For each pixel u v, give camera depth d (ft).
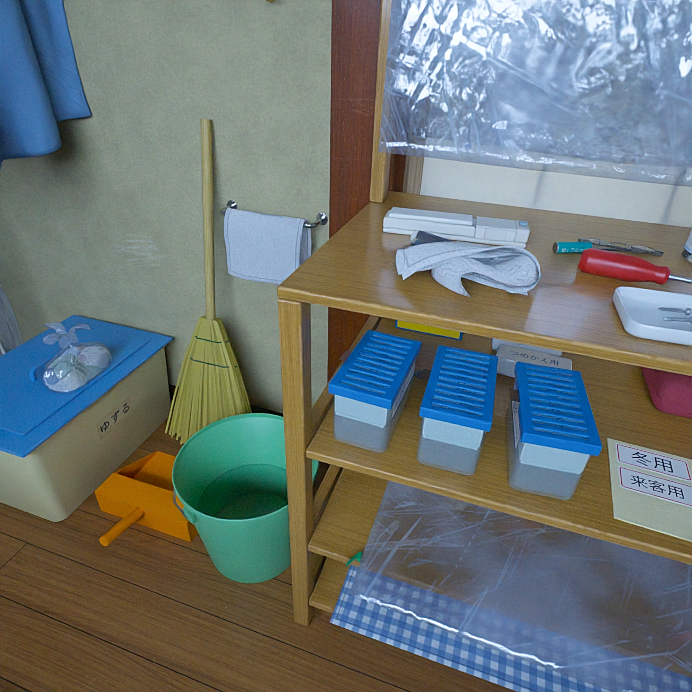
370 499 2.760
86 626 2.895
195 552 3.334
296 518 2.402
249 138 3.106
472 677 2.734
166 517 3.337
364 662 2.781
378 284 1.770
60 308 4.563
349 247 2.077
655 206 2.669
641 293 1.700
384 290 1.729
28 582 3.112
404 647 2.574
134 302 4.203
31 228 4.149
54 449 3.237
